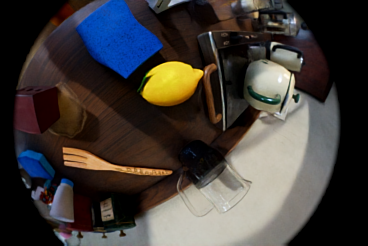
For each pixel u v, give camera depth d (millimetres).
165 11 74
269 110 143
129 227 139
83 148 114
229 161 285
